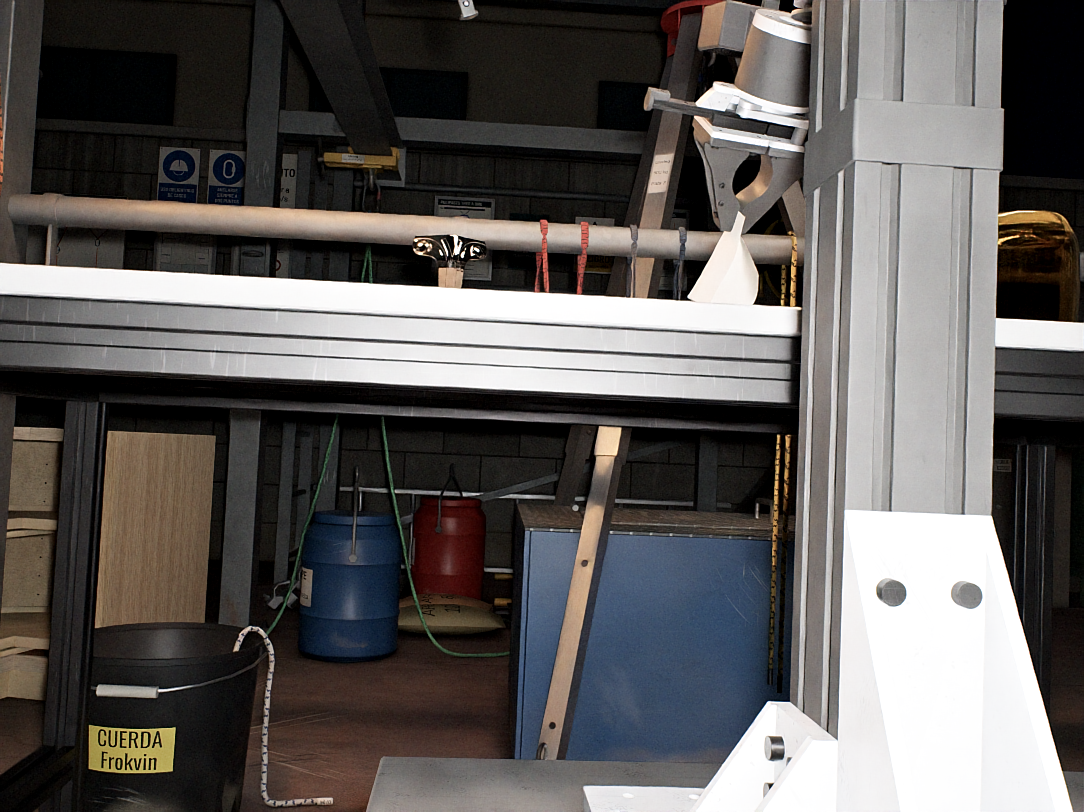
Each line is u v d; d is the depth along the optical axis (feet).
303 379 2.088
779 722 1.456
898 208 1.344
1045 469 4.964
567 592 6.613
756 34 2.223
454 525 13.375
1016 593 5.018
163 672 5.257
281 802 5.922
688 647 6.637
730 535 6.700
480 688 9.013
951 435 1.362
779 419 4.913
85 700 4.679
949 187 1.345
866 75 1.343
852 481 1.317
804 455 1.483
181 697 5.301
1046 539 4.948
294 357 2.088
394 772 1.902
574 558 6.626
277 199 11.240
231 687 5.509
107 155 17.493
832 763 1.298
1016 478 5.049
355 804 6.023
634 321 2.110
